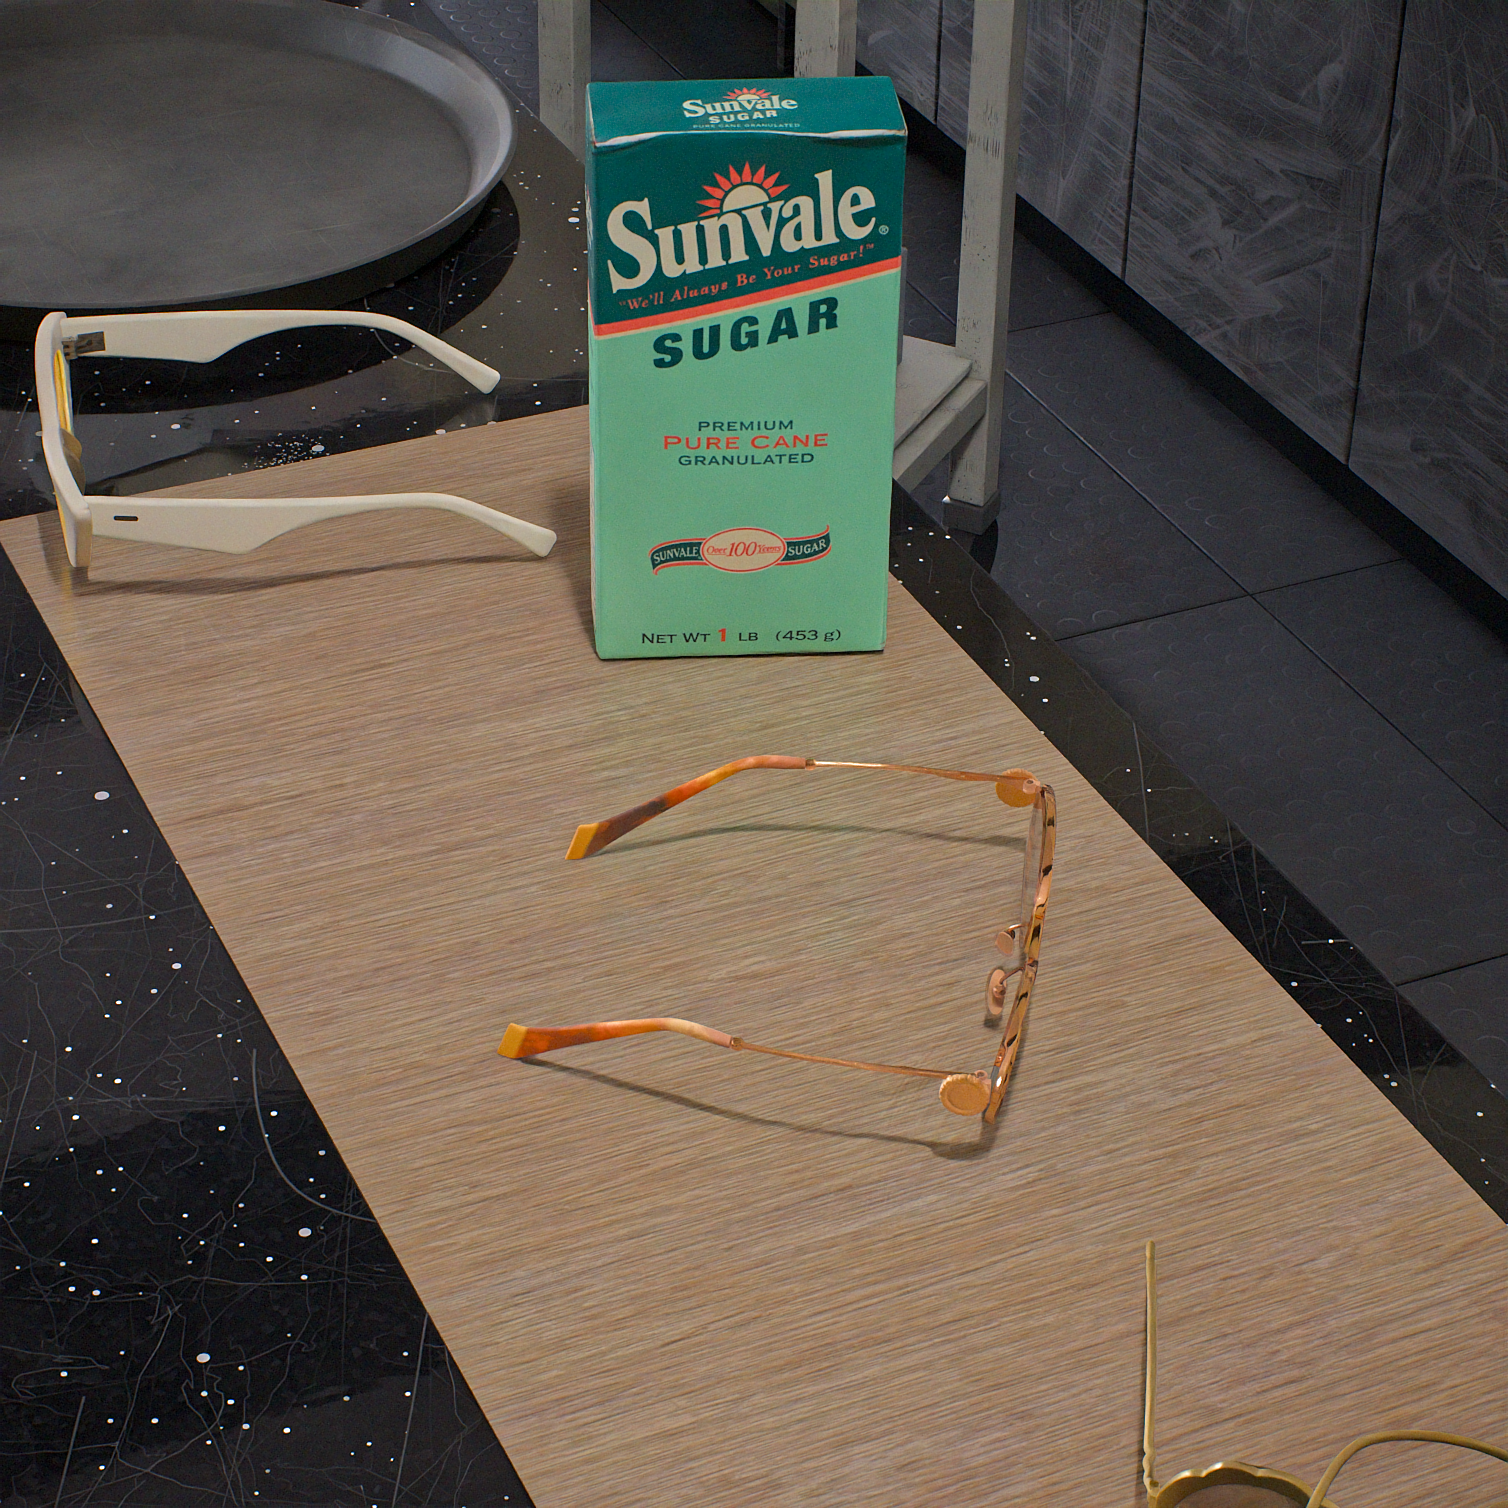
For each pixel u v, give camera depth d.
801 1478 0.811
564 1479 0.809
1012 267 3.452
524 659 1.099
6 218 1.347
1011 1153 0.907
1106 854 1.018
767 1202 0.890
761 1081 0.930
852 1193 0.893
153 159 1.394
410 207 1.362
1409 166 2.740
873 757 1.058
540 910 0.991
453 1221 0.882
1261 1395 0.836
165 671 1.090
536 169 1.403
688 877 1.005
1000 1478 0.812
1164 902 0.999
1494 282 2.670
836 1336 0.850
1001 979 0.940
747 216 1.019
